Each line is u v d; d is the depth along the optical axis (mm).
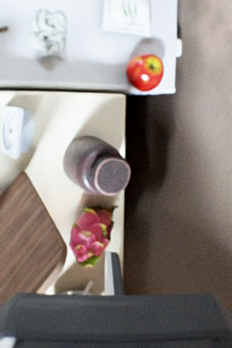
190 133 671
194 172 672
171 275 813
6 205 357
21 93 396
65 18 469
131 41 537
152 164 851
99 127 465
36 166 431
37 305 104
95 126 461
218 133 586
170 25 568
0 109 387
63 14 465
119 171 364
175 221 767
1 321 98
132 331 94
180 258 762
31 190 320
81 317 100
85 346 89
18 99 396
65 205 470
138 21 513
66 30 475
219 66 560
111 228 461
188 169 692
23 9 433
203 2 571
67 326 95
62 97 424
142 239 965
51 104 419
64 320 97
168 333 94
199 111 634
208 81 596
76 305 106
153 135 829
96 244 416
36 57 464
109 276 146
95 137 439
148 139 858
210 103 598
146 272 962
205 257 663
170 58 587
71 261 502
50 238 209
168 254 818
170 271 816
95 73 519
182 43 660
